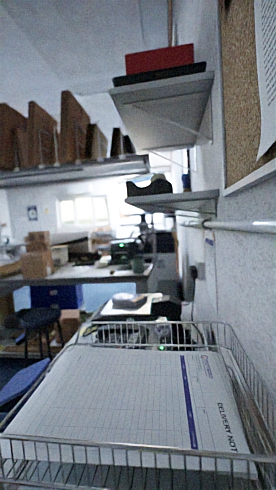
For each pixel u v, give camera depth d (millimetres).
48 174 2006
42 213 8249
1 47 2282
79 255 2115
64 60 2516
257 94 306
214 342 872
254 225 311
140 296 1129
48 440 217
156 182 682
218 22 435
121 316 1013
